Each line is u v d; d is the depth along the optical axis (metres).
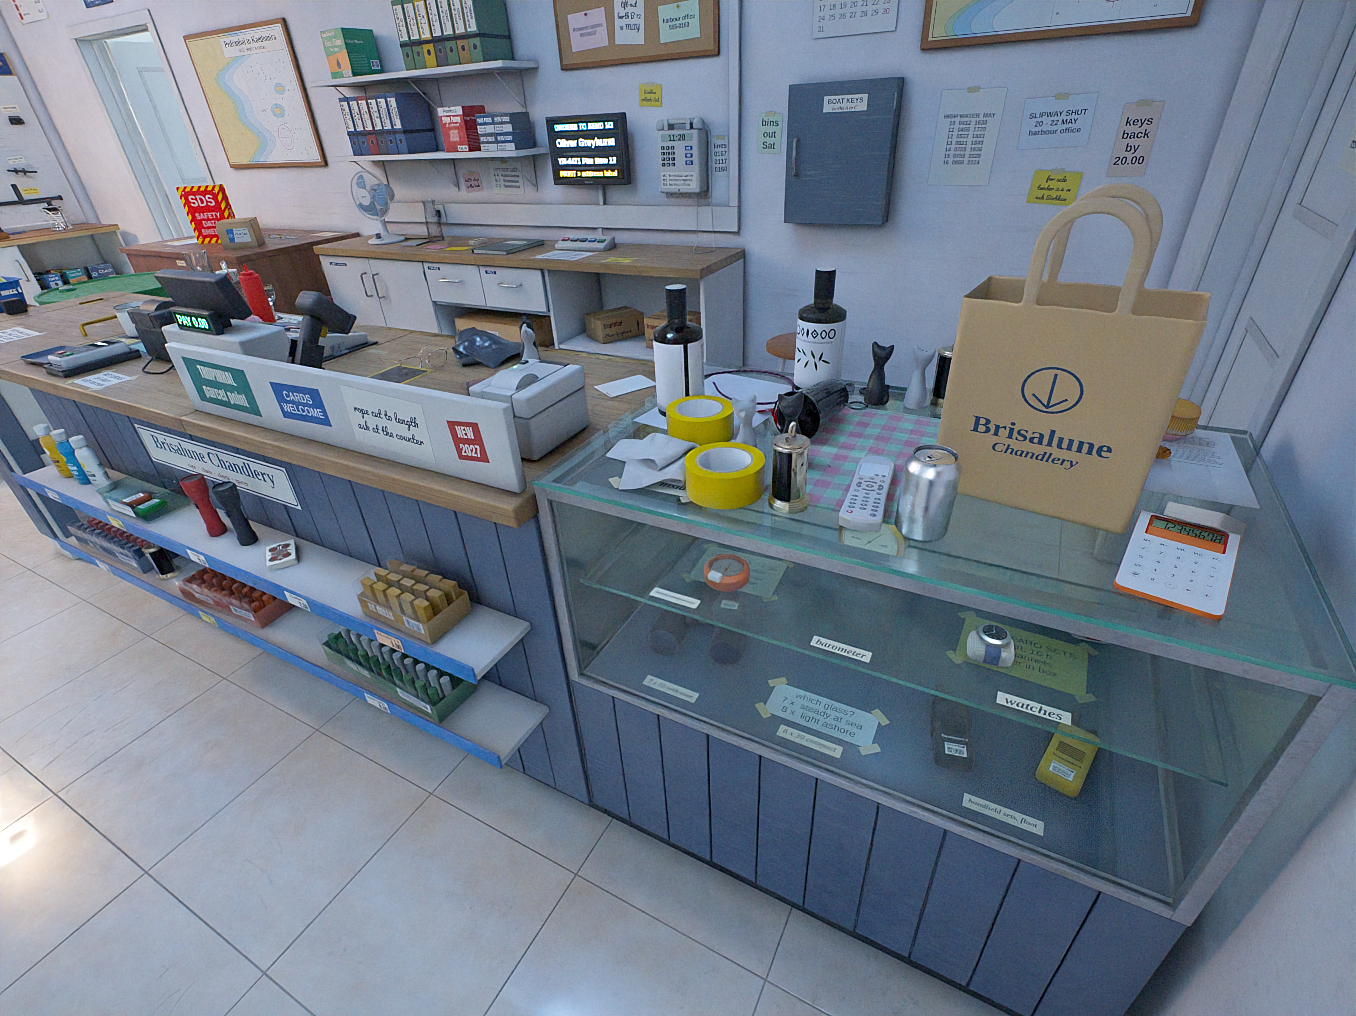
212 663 2.079
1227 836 0.751
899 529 0.833
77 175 5.216
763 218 2.804
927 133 2.375
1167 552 0.753
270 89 3.765
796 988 1.233
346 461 1.185
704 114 2.713
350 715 1.865
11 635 2.250
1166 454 0.942
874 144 2.382
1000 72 2.194
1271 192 1.643
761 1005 1.213
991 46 2.173
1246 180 1.654
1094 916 0.911
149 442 1.660
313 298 1.335
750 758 1.114
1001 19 2.112
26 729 1.881
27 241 4.675
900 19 2.253
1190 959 0.911
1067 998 1.023
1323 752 0.721
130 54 4.638
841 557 0.814
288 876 1.469
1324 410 0.909
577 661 1.234
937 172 2.417
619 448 1.087
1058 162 2.236
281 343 1.609
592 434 1.231
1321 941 0.649
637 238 3.135
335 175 3.880
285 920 1.387
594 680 1.238
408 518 1.247
